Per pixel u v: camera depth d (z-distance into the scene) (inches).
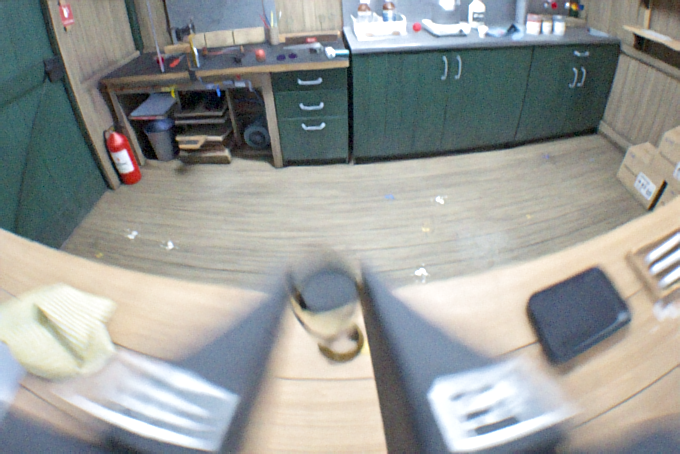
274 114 74.38
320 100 71.78
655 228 10.19
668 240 8.60
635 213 37.71
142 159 86.90
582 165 58.52
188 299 14.63
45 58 57.00
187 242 58.12
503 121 69.42
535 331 9.11
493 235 48.91
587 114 65.85
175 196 72.74
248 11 88.02
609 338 6.37
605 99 63.24
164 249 56.16
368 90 69.52
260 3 86.78
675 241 7.87
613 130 60.56
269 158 86.06
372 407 8.20
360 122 73.01
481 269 42.69
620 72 57.93
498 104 67.71
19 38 49.23
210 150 84.23
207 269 51.41
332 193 69.56
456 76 65.64
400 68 66.69
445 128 71.68
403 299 2.89
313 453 6.39
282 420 8.05
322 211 64.34
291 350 11.57
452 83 66.83
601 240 12.08
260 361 1.98
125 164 75.11
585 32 63.57
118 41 86.22
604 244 11.69
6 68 45.77
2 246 16.50
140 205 69.57
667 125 39.13
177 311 13.81
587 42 57.67
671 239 8.23
